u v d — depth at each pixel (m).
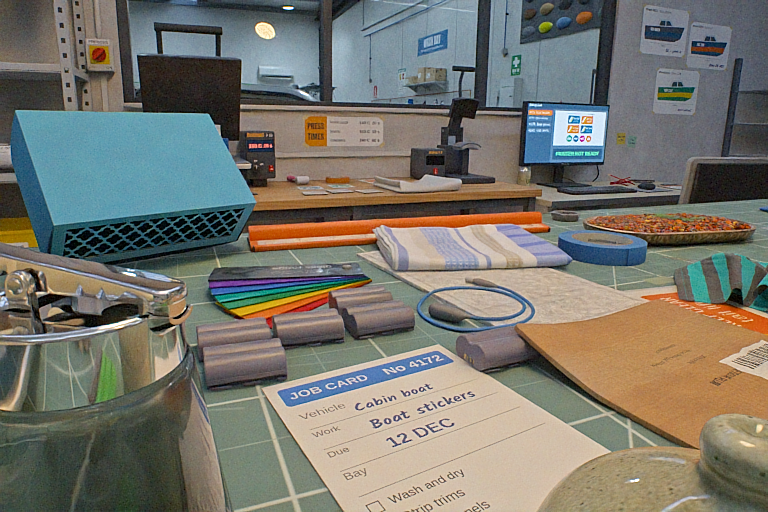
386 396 0.331
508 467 0.262
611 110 3.209
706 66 3.448
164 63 1.869
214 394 0.332
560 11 6.636
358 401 0.324
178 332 0.148
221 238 0.707
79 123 0.609
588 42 6.259
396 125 2.675
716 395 0.328
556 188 2.844
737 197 2.020
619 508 0.123
